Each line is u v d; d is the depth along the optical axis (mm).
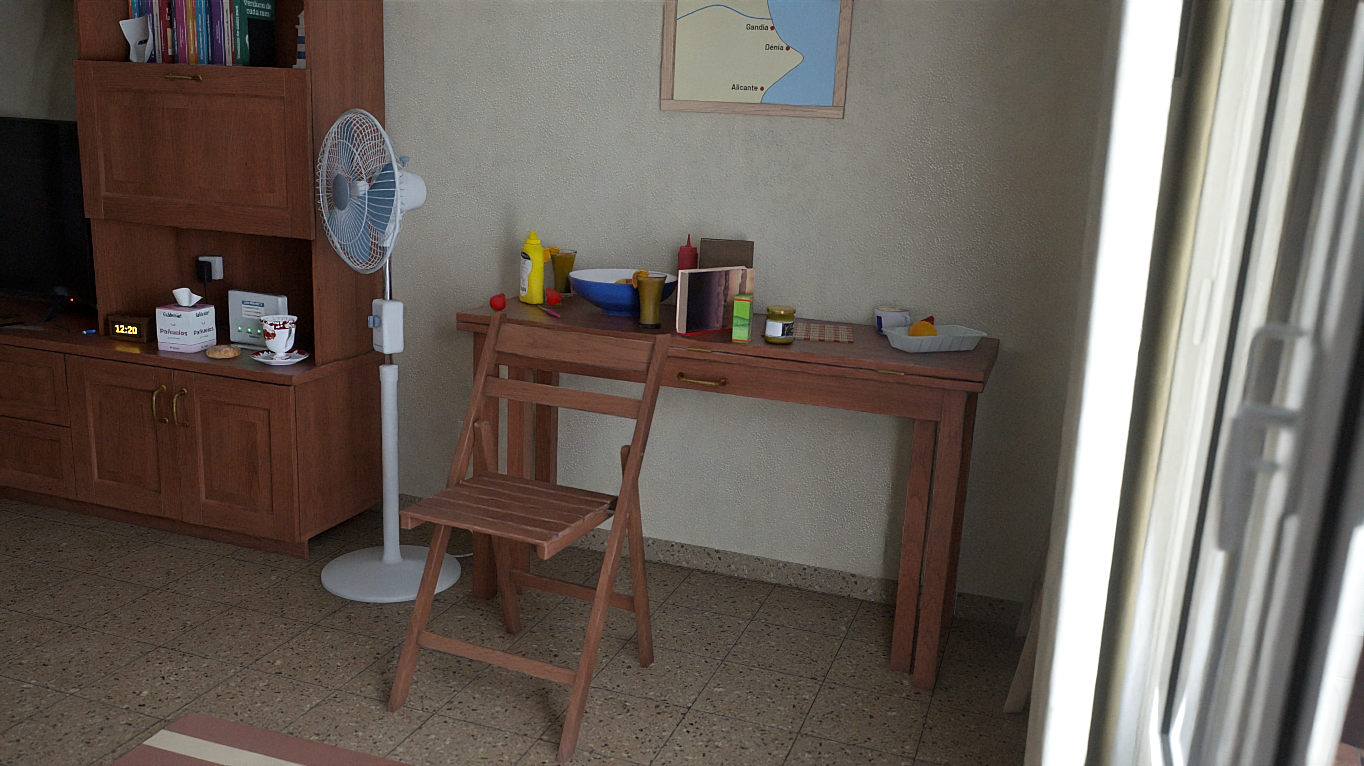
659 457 3222
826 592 3129
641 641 2610
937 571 2535
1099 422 1371
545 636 2779
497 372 2856
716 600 3041
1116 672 1832
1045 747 1479
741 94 2914
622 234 3114
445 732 2326
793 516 3122
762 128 2919
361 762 2191
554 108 3101
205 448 3139
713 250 2831
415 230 3333
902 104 2788
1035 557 2919
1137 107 1282
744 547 3193
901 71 2772
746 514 3169
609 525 3326
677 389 3158
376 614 2854
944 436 2464
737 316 2560
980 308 2830
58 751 2190
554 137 3120
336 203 2783
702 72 2936
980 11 2682
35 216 3524
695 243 3048
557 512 2302
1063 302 2760
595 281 2985
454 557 3245
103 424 3243
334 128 2846
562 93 3084
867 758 2309
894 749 2348
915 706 2529
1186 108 1915
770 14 2845
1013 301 2800
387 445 2987
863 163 2851
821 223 2920
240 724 2304
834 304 2954
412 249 3350
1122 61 1273
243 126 2992
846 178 2873
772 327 2566
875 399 2513
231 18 3127
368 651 2657
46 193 3489
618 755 2274
